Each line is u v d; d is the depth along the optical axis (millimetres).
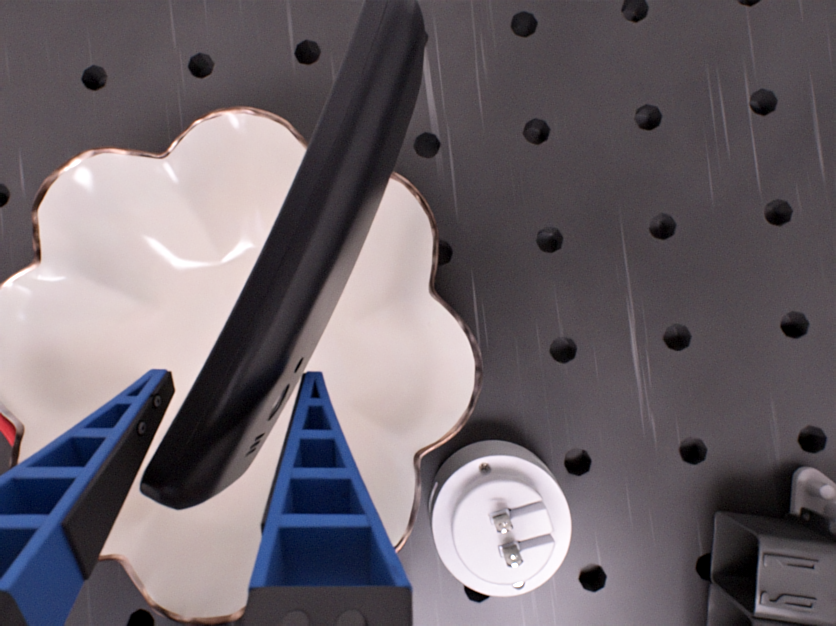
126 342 255
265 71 274
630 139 266
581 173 266
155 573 221
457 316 219
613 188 265
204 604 219
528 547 224
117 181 233
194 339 258
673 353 261
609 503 259
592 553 258
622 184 265
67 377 242
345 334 256
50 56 278
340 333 256
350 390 254
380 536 95
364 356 254
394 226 231
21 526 95
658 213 264
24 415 226
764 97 271
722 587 240
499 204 267
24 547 97
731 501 257
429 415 225
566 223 265
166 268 257
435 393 228
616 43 268
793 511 249
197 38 276
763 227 262
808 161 262
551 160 267
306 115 272
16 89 278
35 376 234
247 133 230
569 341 270
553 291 264
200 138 228
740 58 266
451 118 269
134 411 124
